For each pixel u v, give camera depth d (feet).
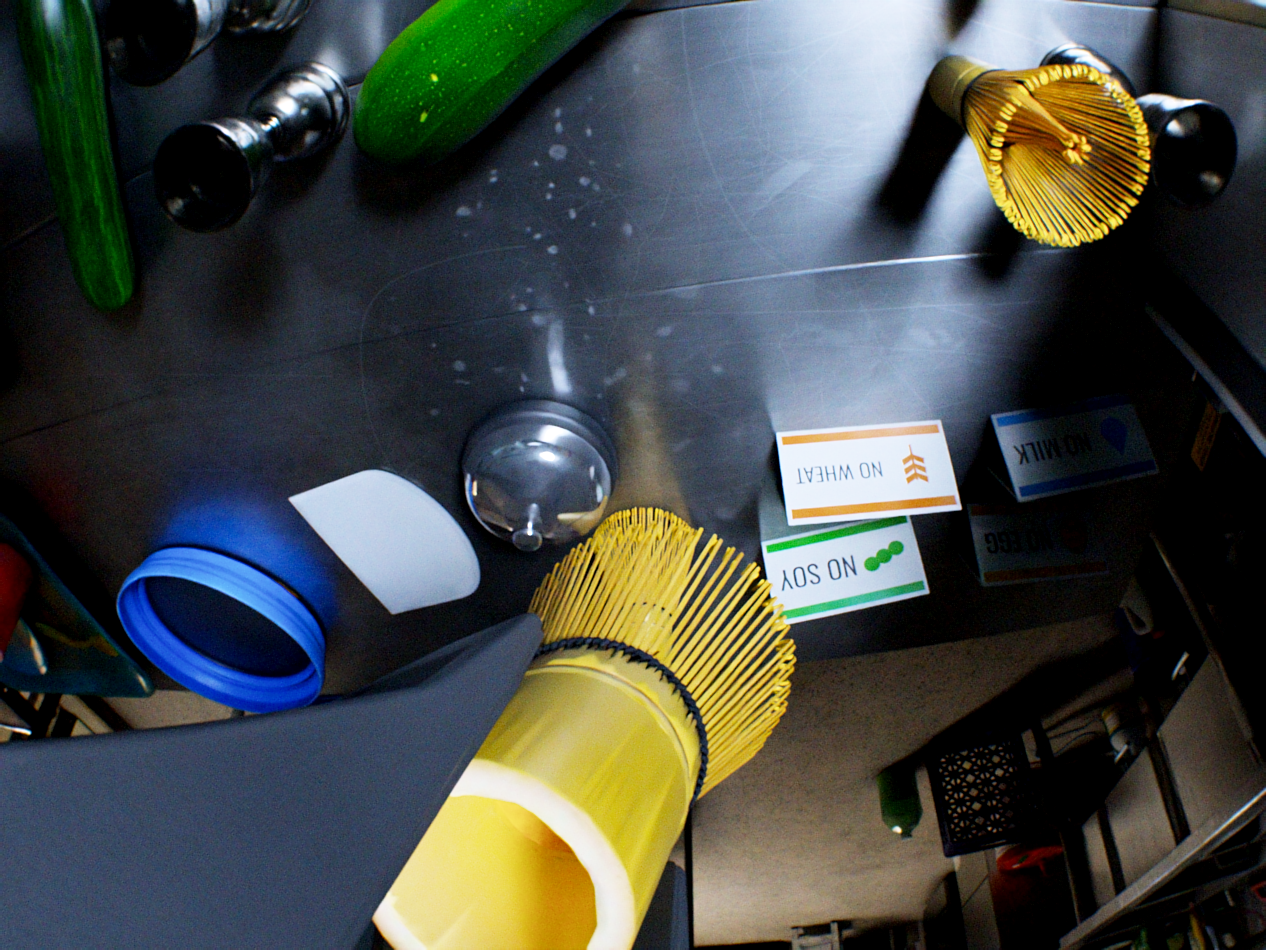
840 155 0.948
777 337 1.154
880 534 1.394
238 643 1.759
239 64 0.844
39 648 1.887
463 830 0.269
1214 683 3.770
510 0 0.695
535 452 1.175
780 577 1.423
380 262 1.075
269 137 0.729
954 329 1.127
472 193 1.002
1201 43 0.661
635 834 0.210
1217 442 3.866
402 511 1.424
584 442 1.218
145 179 0.951
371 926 4.444
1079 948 5.763
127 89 0.841
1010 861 8.299
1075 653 6.893
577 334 1.160
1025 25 0.782
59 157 0.788
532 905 0.253
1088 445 1.162
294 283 1.096
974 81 0.730
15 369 1.190
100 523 1.501
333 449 1.330
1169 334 0.994
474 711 0.196
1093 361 1.147
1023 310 1.093
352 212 1.018
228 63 0.841
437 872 0.239
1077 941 5.347
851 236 1.031
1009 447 1.202
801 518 1.203
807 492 1.222
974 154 0.927
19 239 0.994
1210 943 5.198
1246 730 3.187
